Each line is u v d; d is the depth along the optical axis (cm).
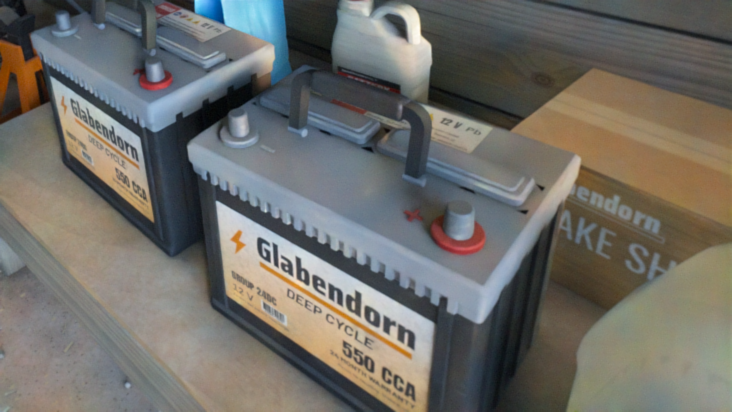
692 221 50.2
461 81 95.4
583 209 57.3
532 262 46.6
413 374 46.0
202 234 72.0
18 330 88.7
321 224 46.2
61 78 77.1
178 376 57.7
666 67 73.8
